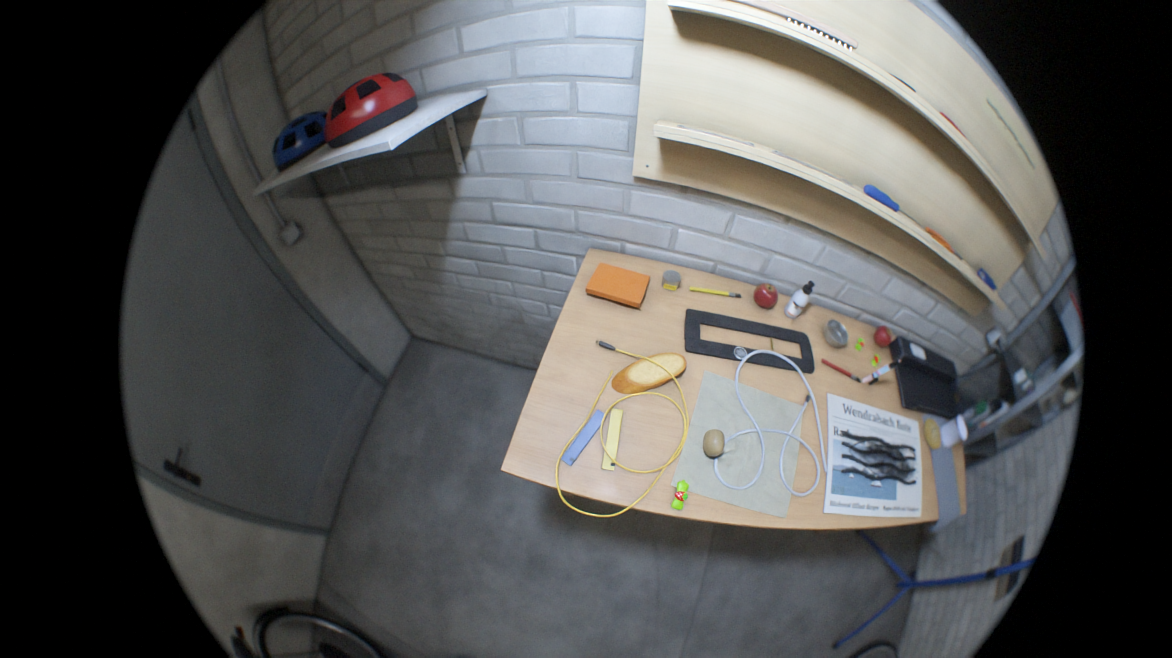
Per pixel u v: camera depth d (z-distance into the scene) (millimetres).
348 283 1103
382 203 812
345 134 339
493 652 837
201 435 344
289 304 779
